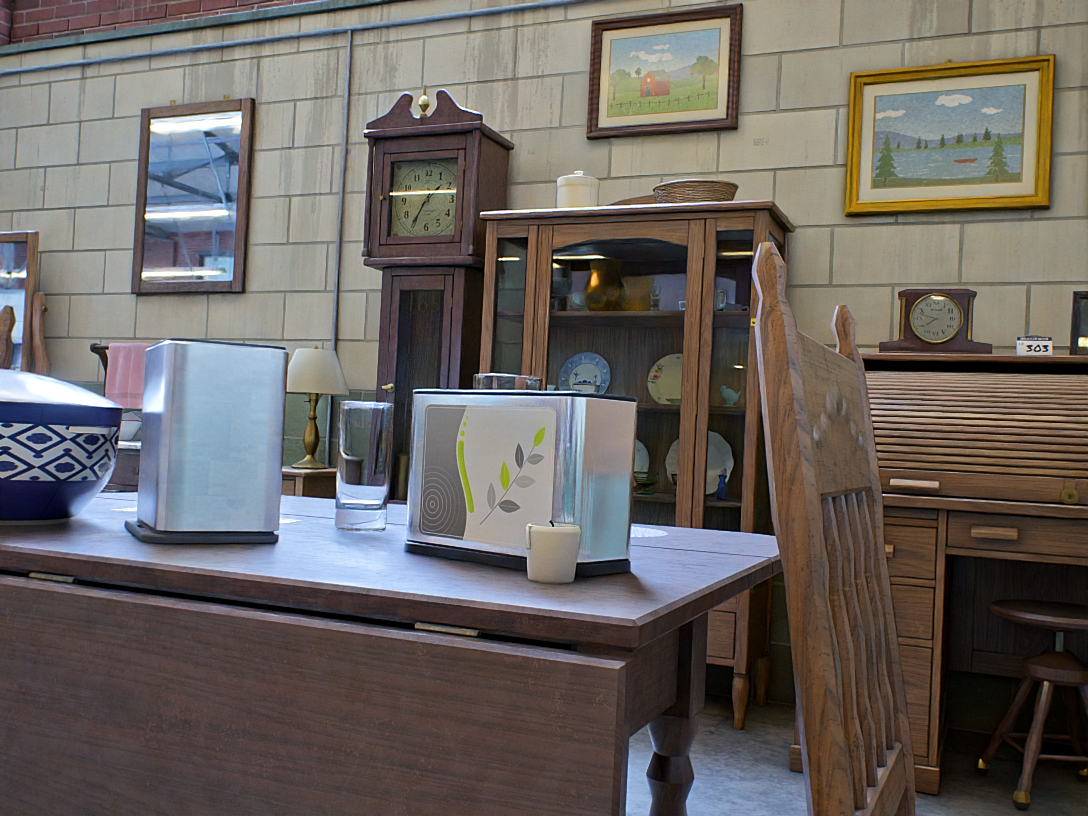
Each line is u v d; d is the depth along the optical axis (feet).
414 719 2.389
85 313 15.939
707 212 10.839
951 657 10.765
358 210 14.095
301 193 14.466
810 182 11.767
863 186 11.507
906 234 11.348
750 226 10.665
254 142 14.811
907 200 11.295
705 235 10.841
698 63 12.288
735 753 9.712
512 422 3.062
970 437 8.916
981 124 11.058
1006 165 10.950
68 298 16.086
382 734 2.421
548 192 13.017
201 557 2.971
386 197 12.808
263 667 2.557
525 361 11.579
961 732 10.848
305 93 14.504
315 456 14.216
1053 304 10.760
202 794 2.615
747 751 9.794
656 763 3.575
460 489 3.187
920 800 8.641
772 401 2.455
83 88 16.126
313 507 5.058
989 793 8.910
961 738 10.616
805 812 8.220
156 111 15.406
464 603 2.444
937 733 8.816
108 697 2.745
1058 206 10.778
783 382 2.445
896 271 11.374
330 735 2.475
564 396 2.945
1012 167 10.927
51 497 3.557
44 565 2.957
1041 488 8.578
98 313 15.837
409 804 2.386
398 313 12.825
